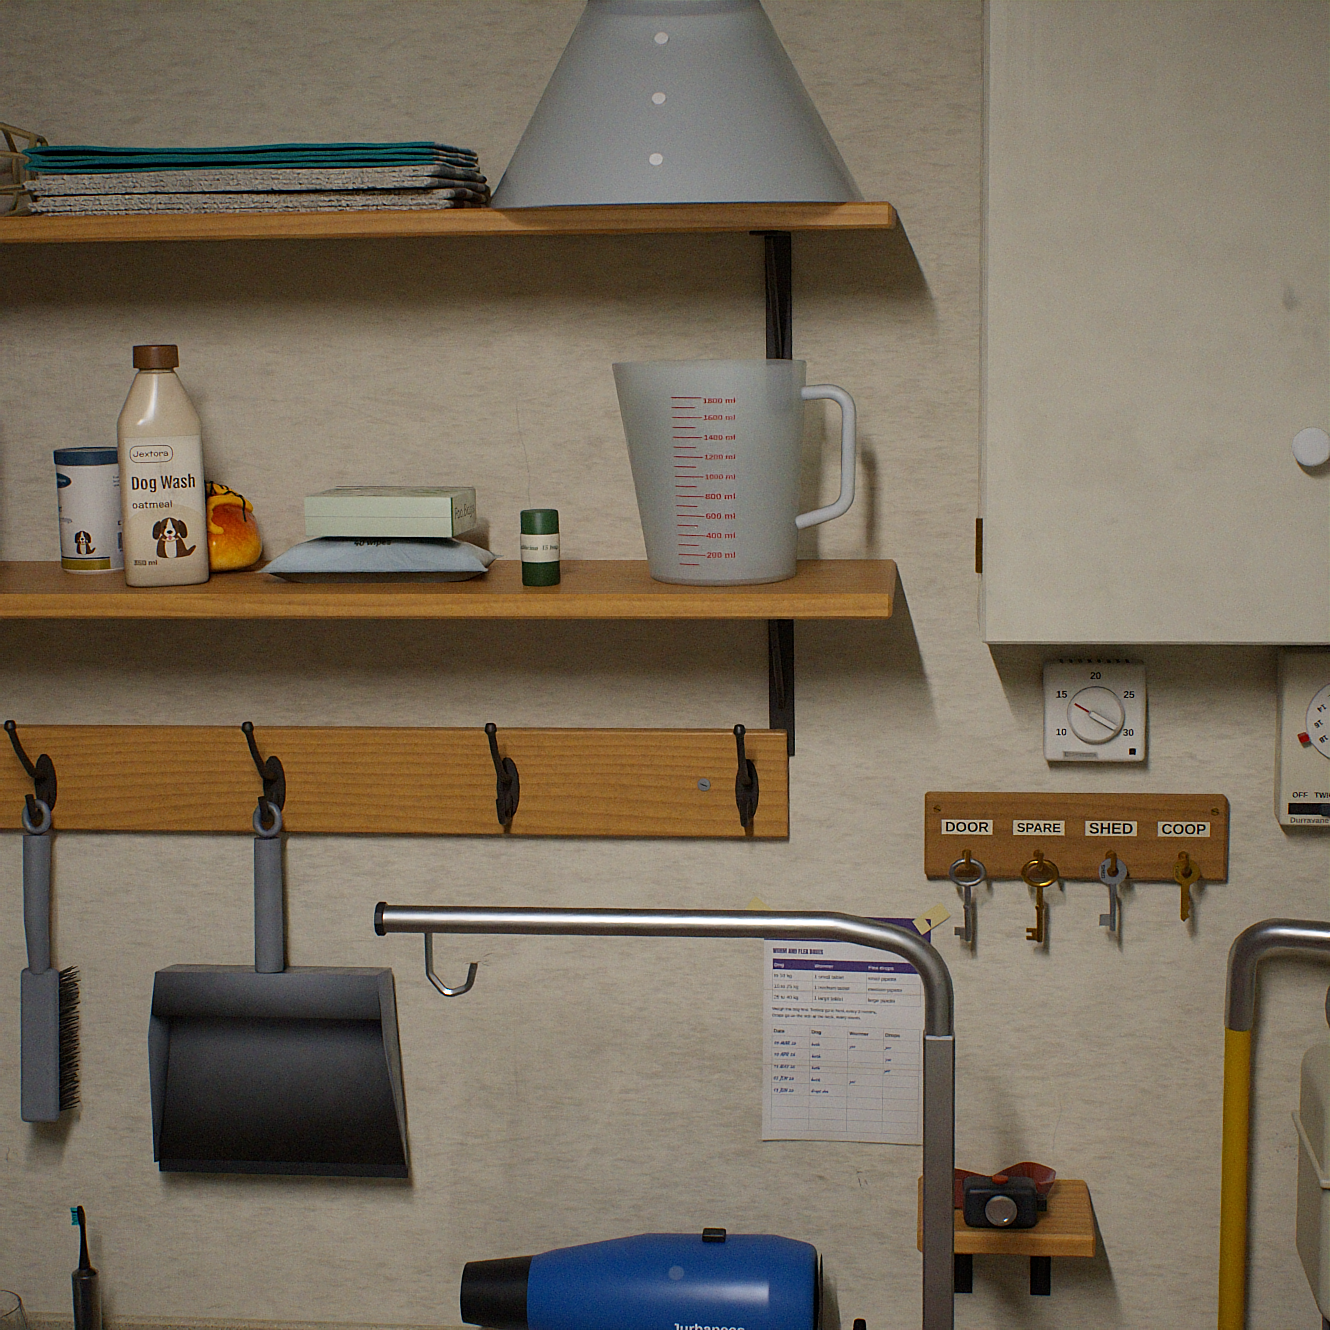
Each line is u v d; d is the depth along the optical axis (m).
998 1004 2.140
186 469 1.965
